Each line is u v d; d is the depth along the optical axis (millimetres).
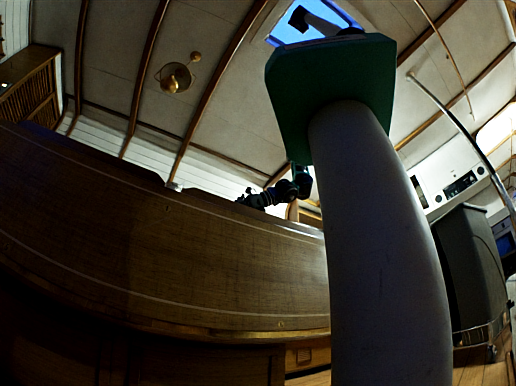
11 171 215
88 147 402
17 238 181
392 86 326
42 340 178
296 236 566
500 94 982
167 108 1738
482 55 800
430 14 772
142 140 1981
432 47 987
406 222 199
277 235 530
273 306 395
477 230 645
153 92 1588
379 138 292
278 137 1990
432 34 899
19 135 252
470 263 594
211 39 1233
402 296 155
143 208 375
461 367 370
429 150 1884
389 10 878
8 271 143
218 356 370
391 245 191
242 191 2485
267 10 1048
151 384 263
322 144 351
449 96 1285
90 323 267
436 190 1743
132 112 1682
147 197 394
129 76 1431
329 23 426
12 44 581
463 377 280
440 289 148
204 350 364
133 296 269
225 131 1960
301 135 459
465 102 1263
